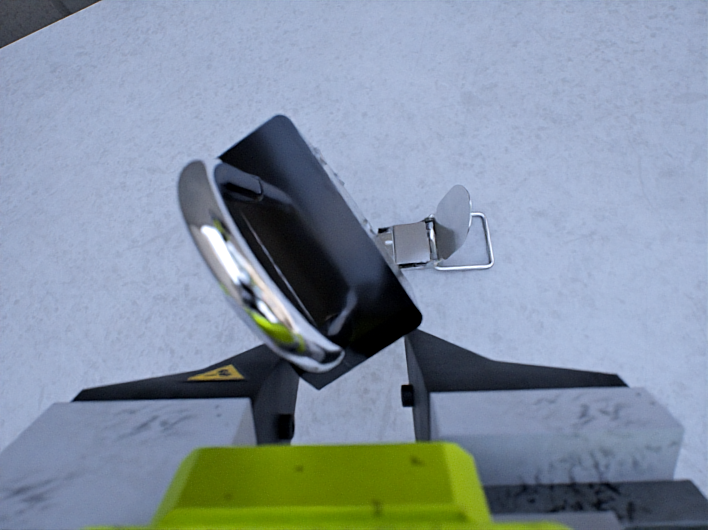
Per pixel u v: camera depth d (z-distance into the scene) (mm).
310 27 306
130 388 92
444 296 220
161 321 242
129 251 263
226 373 98
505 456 71
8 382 245
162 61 320
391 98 271
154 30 335
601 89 248
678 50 248
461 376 90
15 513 60
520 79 260
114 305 251
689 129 230
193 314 240
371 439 201
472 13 285
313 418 209
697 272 203
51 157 304
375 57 285
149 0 350
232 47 312
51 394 238
